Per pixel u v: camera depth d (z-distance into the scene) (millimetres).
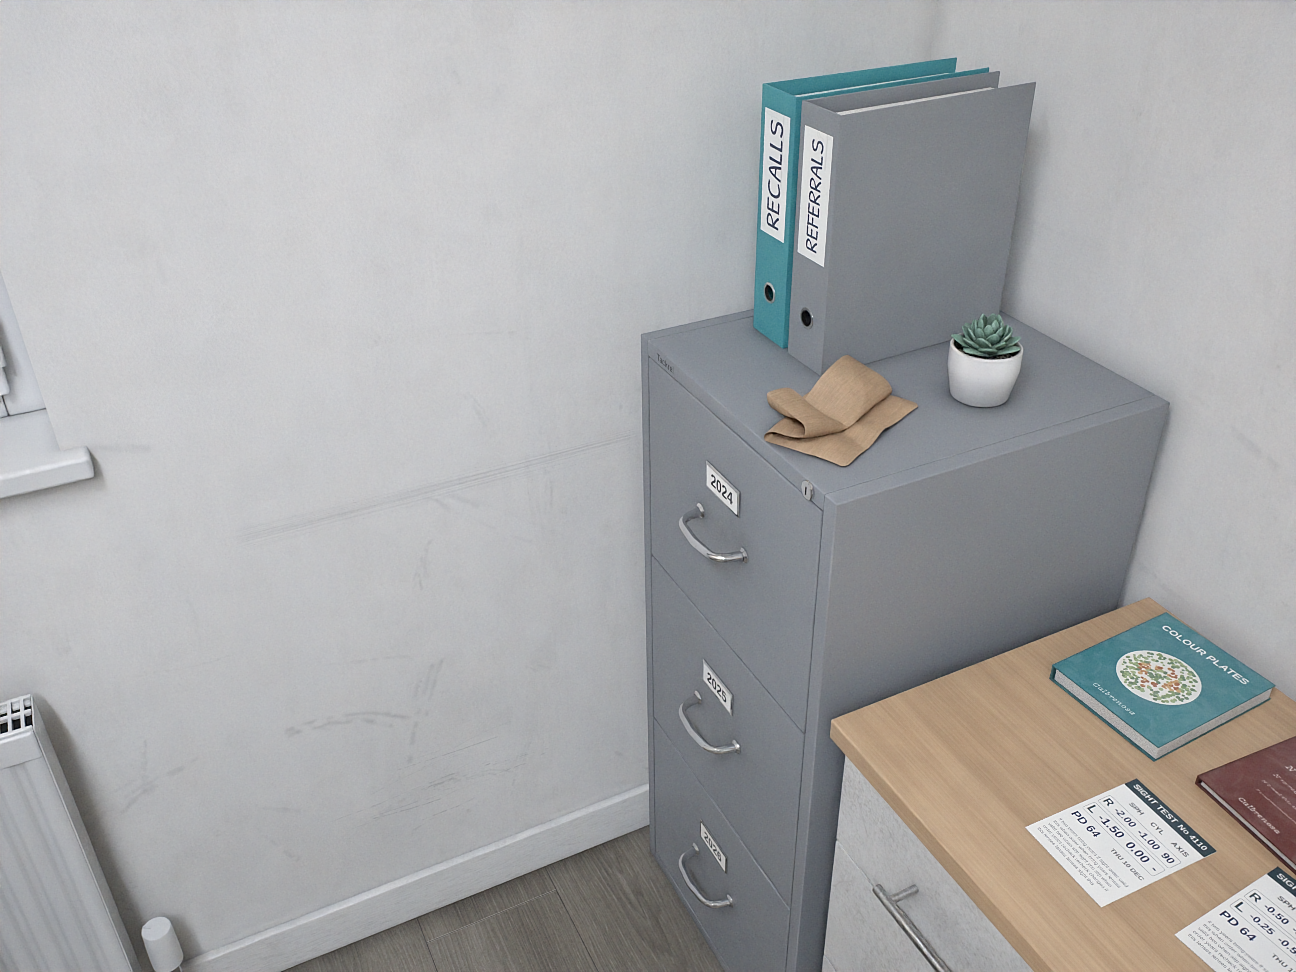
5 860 1451
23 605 1407
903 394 1387
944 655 1403
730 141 1538
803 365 1455
